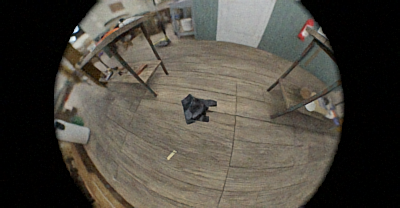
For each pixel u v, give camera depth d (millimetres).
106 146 656
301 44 671
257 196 389
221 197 438
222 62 1084
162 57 1293
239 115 734
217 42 1404
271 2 414
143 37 2422
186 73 1028
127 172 539
